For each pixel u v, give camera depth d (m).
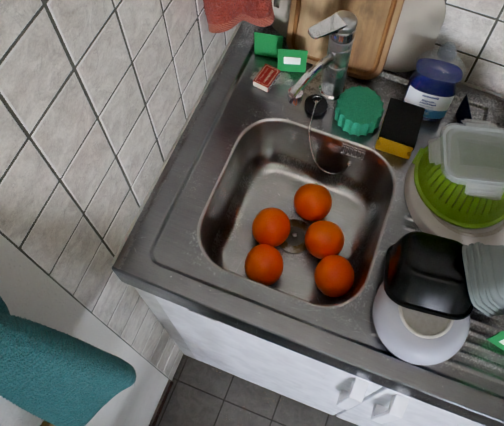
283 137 1.084
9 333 0.523
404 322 0.812
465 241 0.914
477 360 0.846
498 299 0.784
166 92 0.889
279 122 1.047
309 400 1.452
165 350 1.477
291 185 1.147
